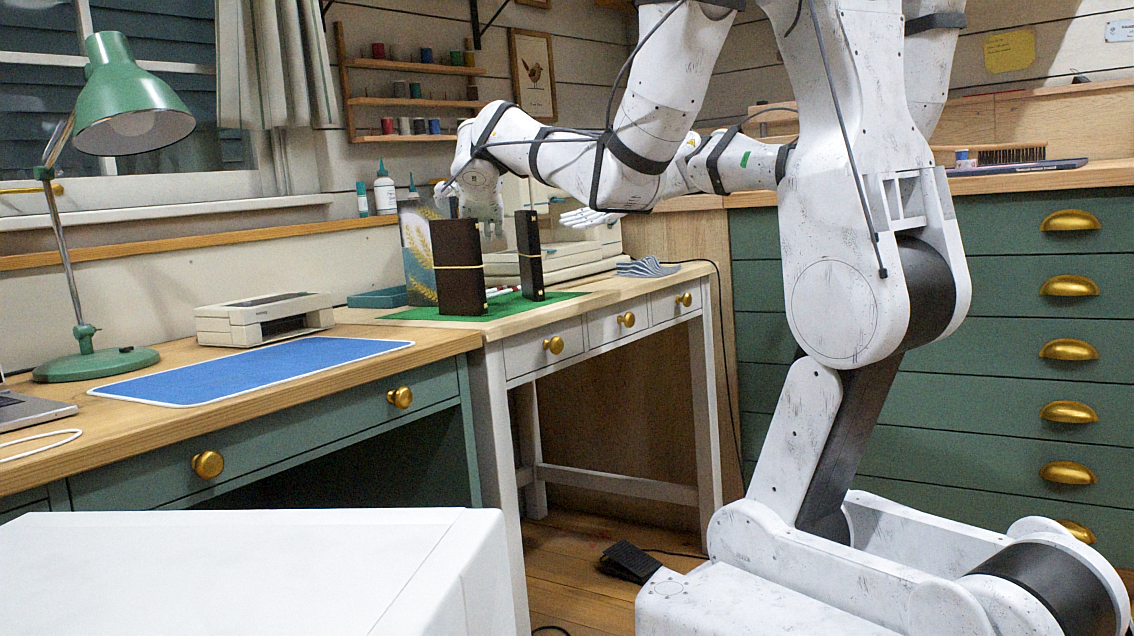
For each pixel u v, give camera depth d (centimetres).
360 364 114.7
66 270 127.7
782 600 114.0
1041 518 110.6
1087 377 168.0
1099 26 211.9
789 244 109.0
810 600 113.4
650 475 232.7
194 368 120.8
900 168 107.1
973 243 175.6
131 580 46.9
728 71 269.9
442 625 41.3
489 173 133.7
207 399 99.9
